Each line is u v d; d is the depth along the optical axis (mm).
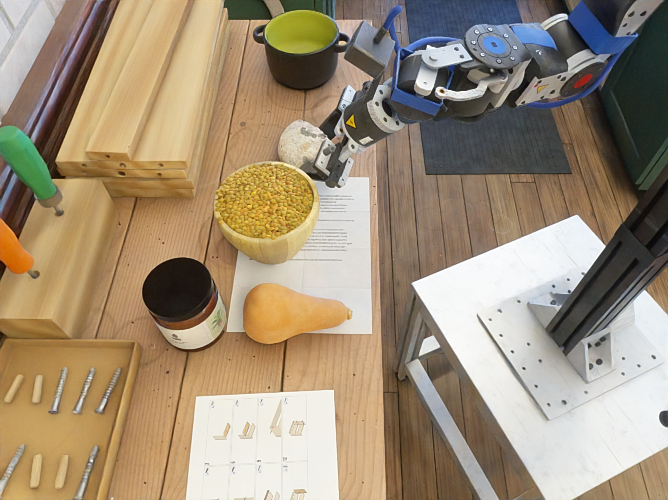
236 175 628
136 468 530
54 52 748
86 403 564
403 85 557
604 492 1261
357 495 513
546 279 1044
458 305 1015
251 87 850
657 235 670
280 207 601
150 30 805
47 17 765
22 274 577
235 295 638
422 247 1659
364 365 587
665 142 1493
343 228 691
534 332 971
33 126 680
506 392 919
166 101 739
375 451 536
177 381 580
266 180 626
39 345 597
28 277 574
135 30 833
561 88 640
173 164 681
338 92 840
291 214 598
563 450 864
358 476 523
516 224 1703
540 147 1883
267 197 606
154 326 617
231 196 607
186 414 559
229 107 825
